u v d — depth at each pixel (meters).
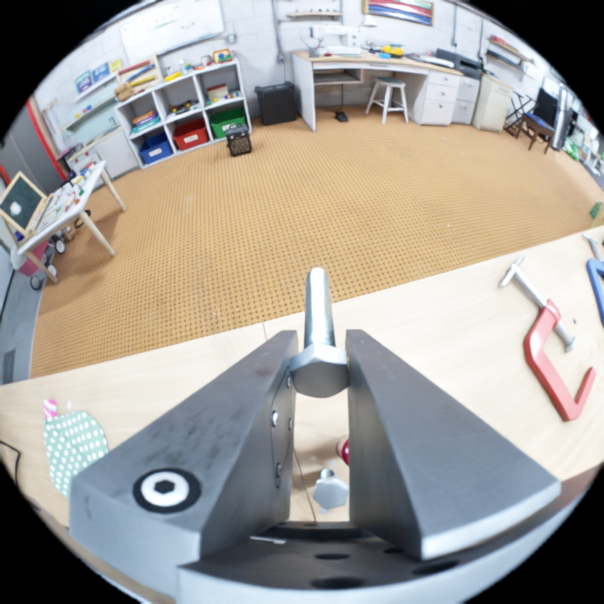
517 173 1.810
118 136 1.673
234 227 1.534
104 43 0.881
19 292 1.523
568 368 0.191
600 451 0.117
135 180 1.980
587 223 1.521
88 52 0.853
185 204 1.692
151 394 0.218
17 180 0.881
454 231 1.439
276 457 0.055
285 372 0.073
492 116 2.003
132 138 1.789
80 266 1.530
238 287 1.331
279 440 0.060
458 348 0.222
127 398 0.215
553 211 1.564
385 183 1.663
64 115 1.308
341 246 1.414
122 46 1.042
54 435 0.173
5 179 1.282
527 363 0.204
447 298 0.247
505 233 1.428
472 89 1.791
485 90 1.746
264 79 1.957
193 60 1.543
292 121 2.213
